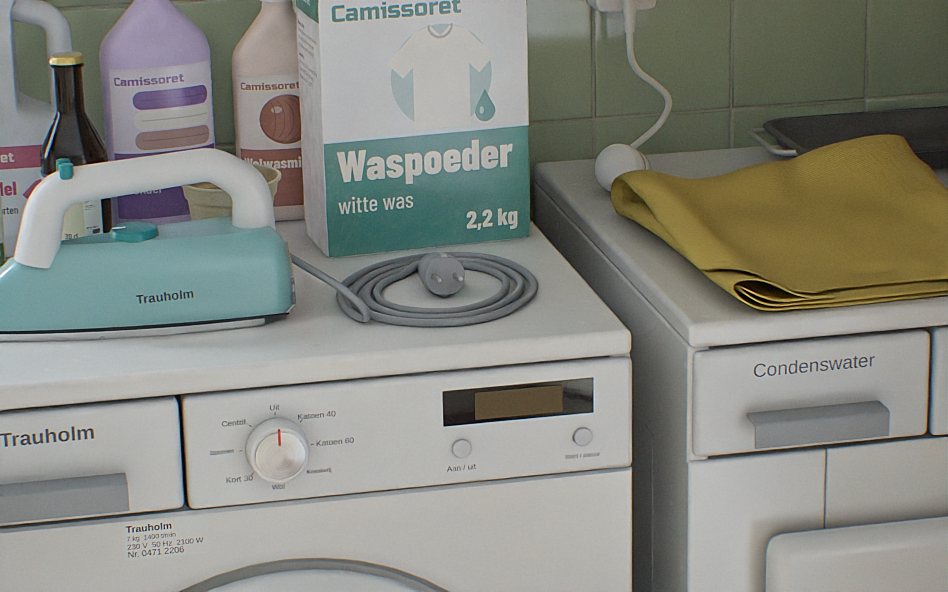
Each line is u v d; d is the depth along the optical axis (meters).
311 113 2.331
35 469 2.042
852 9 2.718
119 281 2.121
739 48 2.704
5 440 2.029
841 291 2.191
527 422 2.121
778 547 2.174
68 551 2.073
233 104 2.606
